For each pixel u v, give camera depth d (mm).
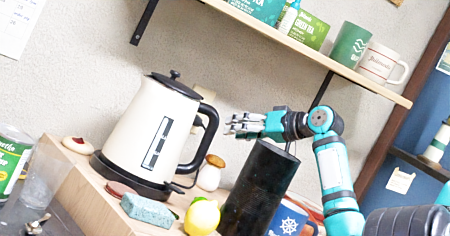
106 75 1643
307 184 2110
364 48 1839
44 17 1521
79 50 1588
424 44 2158
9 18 1480
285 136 1648
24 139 1285
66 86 1601
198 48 1747
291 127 1636
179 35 1706
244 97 1874
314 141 1597
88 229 1363
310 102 2002
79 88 1619
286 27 1639
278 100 1938
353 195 1532
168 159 1501
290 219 1567
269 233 1580
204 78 1787
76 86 1614
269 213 1468
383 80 1915
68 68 1589
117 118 1697
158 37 1678
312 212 1844
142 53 1671
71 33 1564
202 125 1761
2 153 1247
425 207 889
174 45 1708
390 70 1916
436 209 890
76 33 1570
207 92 1799
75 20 1559
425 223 864
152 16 1651
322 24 1765
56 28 1543
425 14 2115
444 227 874
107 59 1630
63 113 1621
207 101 1809
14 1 1474
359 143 2164
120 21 1614
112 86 1661
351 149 2155
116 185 1418
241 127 1682
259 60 1857
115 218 1311
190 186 1731
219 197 1810
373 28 2027
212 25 1745
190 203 1618
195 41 1735
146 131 1476
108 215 1329
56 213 1351
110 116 1686
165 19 1672
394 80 2146
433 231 861
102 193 1376
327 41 1955
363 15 1990
